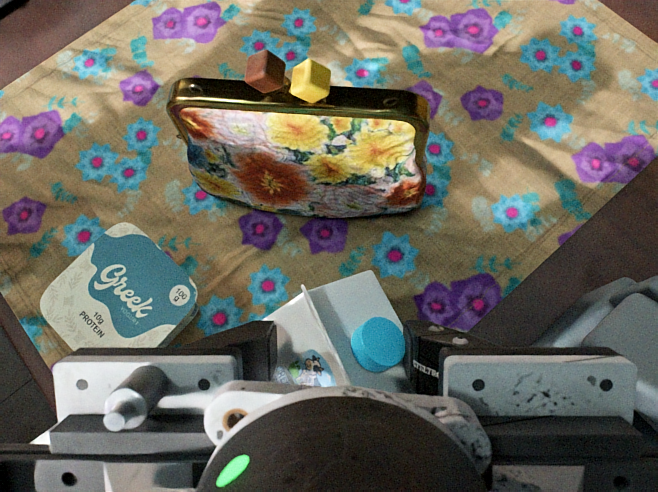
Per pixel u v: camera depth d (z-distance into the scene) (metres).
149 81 0.339
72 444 0.107
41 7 0.367
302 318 0.184
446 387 0.112
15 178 0.320
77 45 0.352
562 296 0.280
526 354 0.114
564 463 0.102
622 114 0.313
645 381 0.177
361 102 0.207
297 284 0.289
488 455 0.090
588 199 0.297
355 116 0.212
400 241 0.294
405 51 0.337
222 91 0.213
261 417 0.084
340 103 0.208
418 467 0.067
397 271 0.288
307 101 0.209
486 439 0.089
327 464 0.064
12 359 1.151
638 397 0.182
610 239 0.289
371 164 0.242
